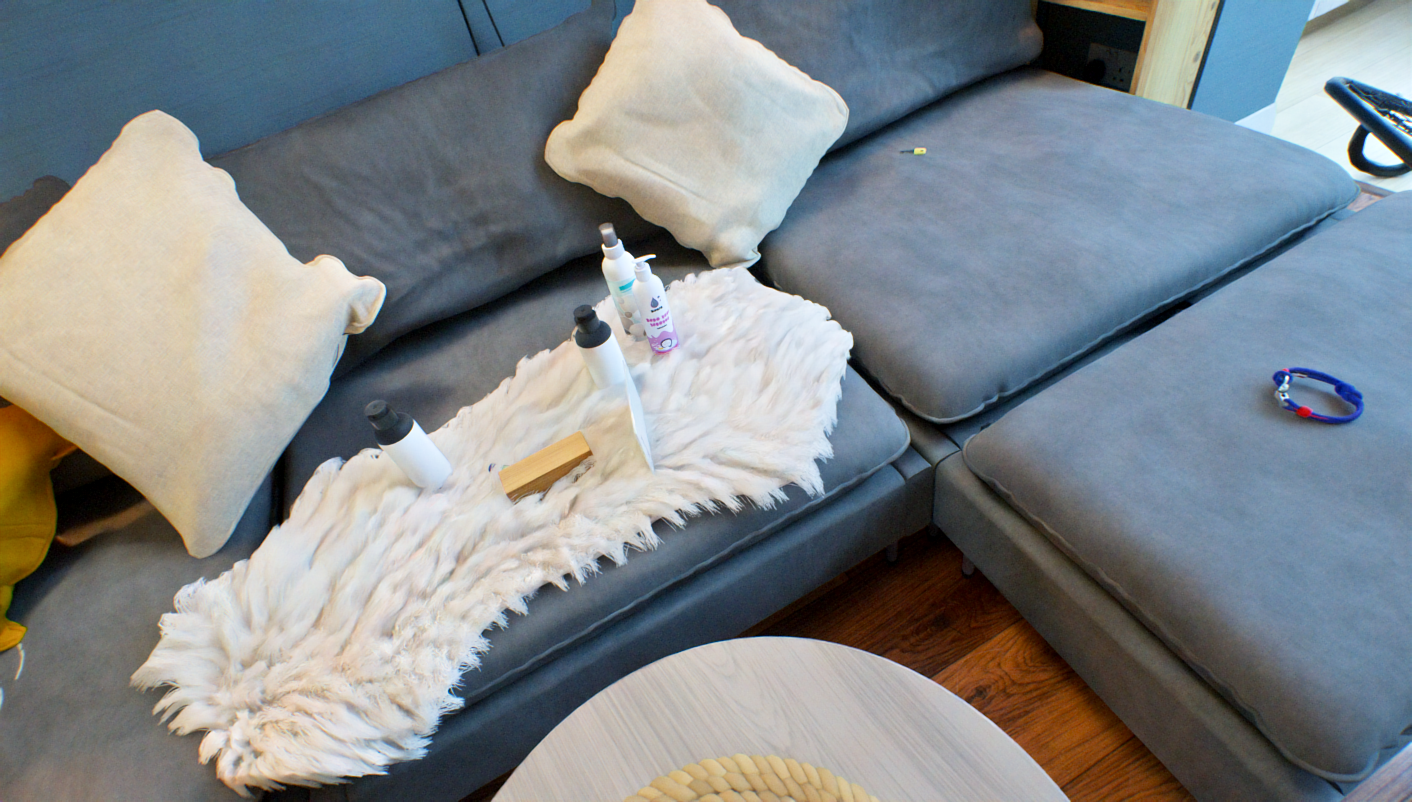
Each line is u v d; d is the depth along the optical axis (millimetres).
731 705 627
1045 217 1113
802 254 1192
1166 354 868
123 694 824
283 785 817
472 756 858
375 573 828
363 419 1114
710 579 895
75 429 883
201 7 1077
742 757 584
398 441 864
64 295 871
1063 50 1784
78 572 985
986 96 1454
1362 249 924
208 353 891
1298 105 1922
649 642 889
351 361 1188
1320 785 616
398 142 1081
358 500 929
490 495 879
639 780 598
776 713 614
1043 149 1255
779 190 1201
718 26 1086
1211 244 1012
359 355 1179
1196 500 717
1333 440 725
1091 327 962
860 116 1325
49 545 964
